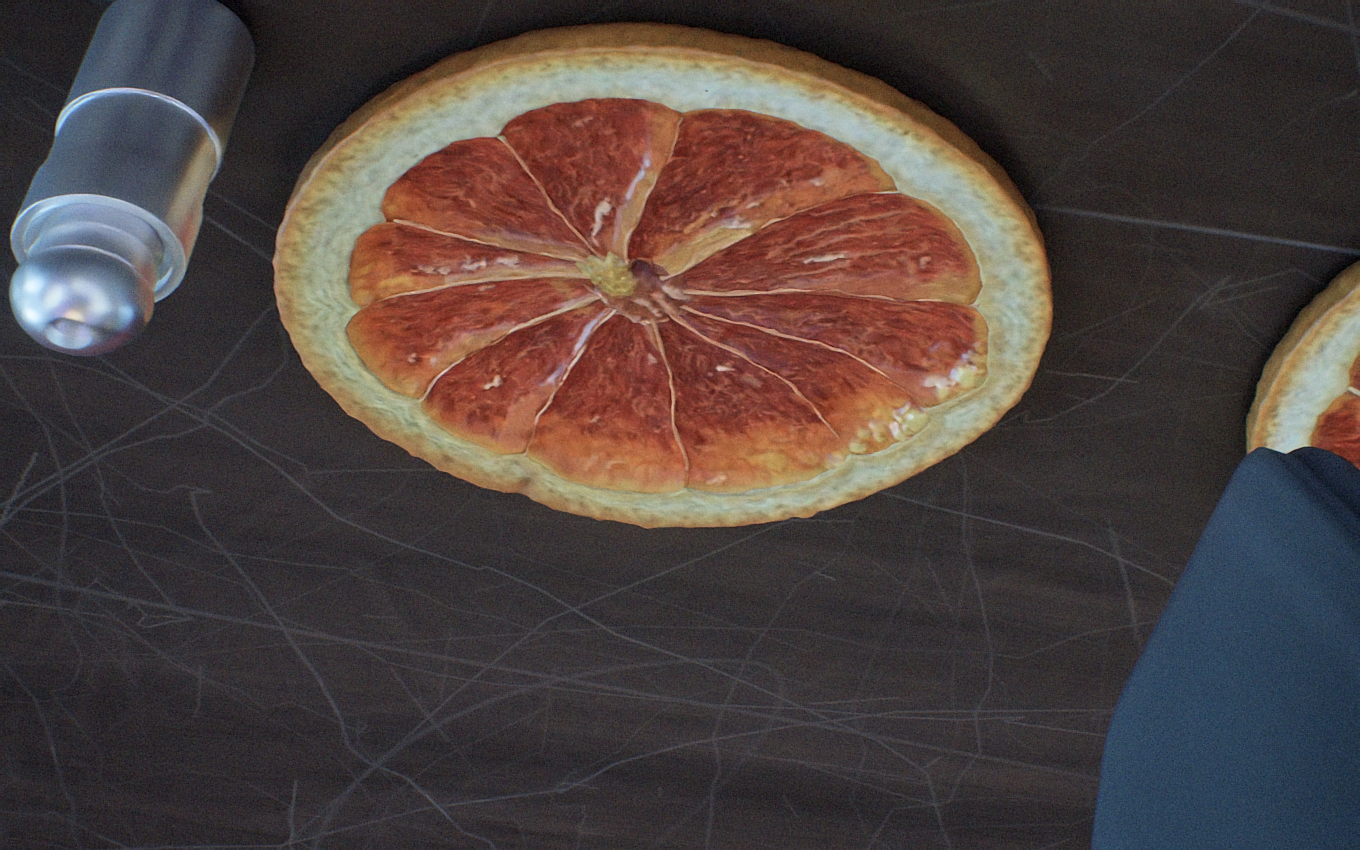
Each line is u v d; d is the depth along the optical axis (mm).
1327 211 192
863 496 213
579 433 211
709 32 178
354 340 201
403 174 187
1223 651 69
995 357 199
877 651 239
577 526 226
